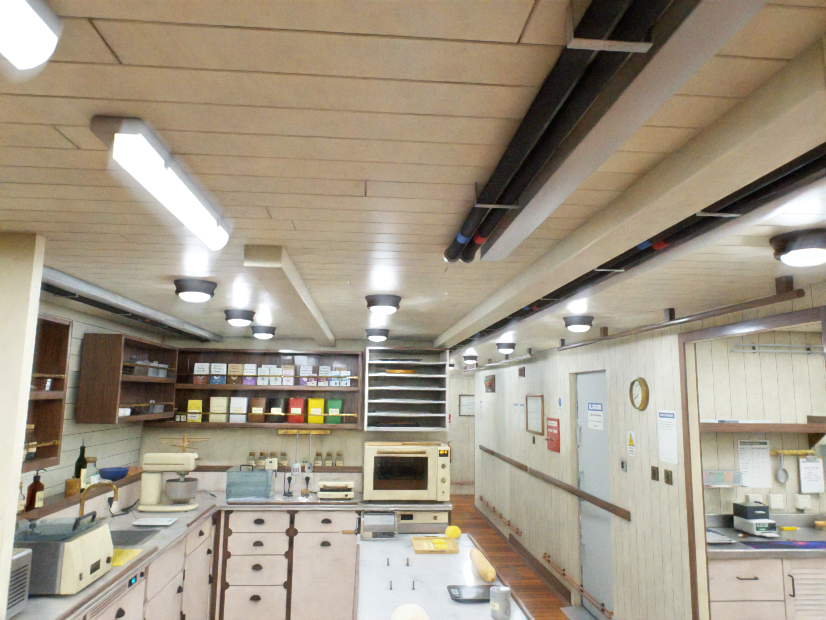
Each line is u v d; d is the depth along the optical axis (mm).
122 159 1001
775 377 3901
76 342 3509
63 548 2265
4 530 1629
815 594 3190
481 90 893
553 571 5399
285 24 740
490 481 8175
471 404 10500
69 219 1601
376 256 1980
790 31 739
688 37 681
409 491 4267
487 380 8255
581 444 4963
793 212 1452
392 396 4977
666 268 2099
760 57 801
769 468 3808
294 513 4193
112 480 3984
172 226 1655
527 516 6296
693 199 1157
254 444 4836
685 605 3192
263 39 772
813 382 3916
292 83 881
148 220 1600
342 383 4797
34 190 1371
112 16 729
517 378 6857
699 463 3172
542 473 5757
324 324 3714
